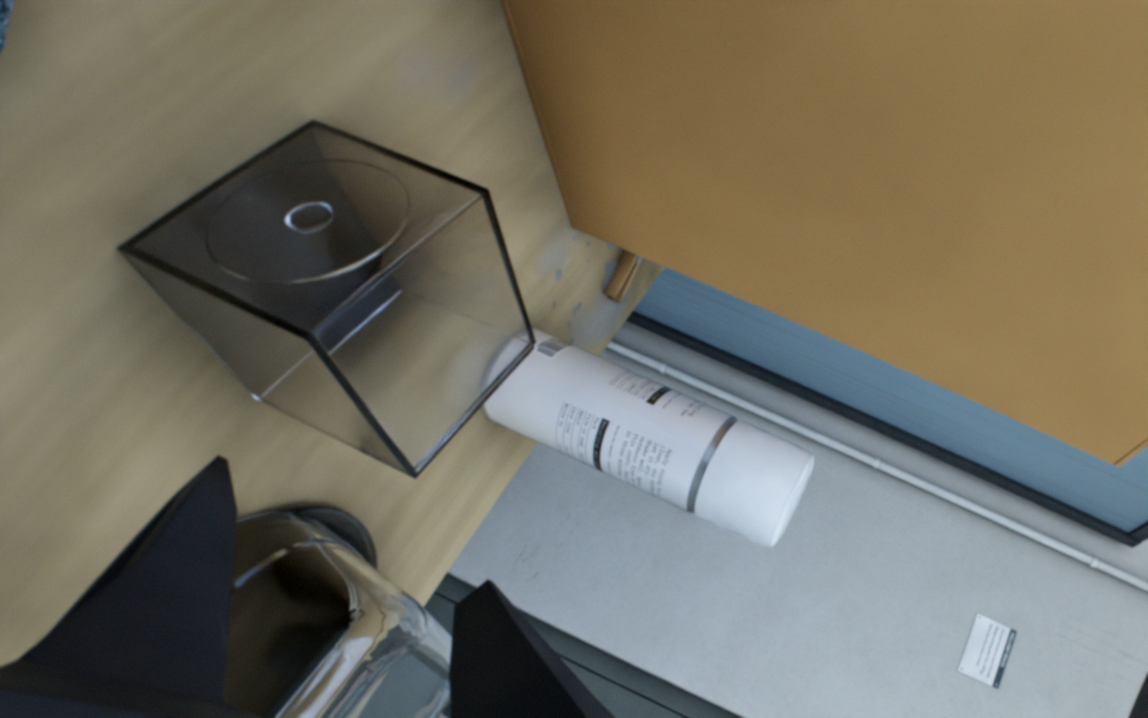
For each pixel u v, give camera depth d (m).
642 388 0.364
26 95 0.128
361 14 0.198
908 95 0.219
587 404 0.353
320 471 0.274
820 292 0.335
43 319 0.152
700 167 0.291
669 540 1.461
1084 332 0.282
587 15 0.240
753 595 1.438
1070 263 0.253
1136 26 0.171
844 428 1.626
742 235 0.321
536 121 0.305
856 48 0.211
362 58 0.207
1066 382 0.316
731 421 0.369
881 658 1.421
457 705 0.126
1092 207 0.227
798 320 0.365
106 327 0.169
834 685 1.386
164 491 0.207
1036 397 0.336
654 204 0.326
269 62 0.179
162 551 0.065
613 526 1.456
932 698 1.401
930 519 1.561
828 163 0.260
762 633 1.409
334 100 0.205
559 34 0.253
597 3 0.234
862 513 1.545
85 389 0.170
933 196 0.253
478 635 0.131
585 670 1.490
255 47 0.173
